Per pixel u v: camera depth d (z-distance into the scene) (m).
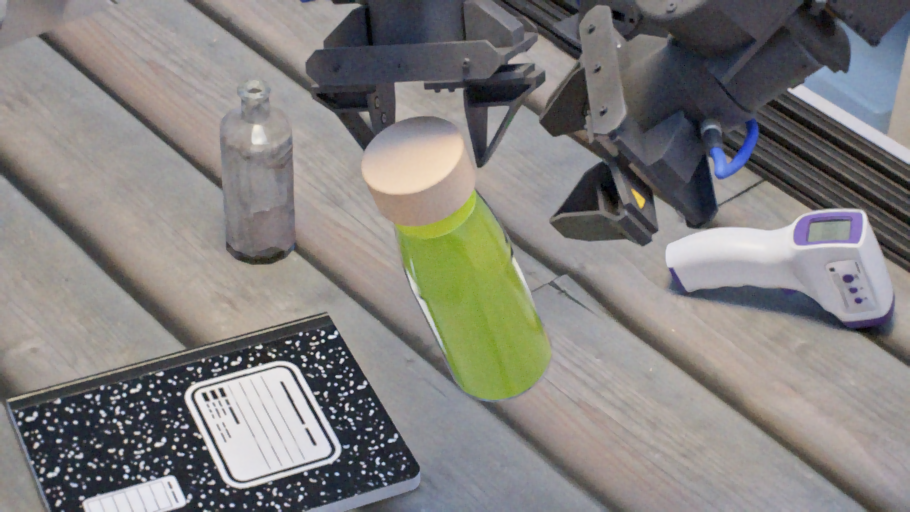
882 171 1.610
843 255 1.419
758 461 1.362
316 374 1.399
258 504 1.298
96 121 1.650
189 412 1.364
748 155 1.031
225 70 1.716
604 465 1.354
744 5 0.960
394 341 1.447
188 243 1.528
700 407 1.402
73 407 1.364
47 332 1.442
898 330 1.475
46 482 1.308
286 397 1.379
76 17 2.486
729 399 1.410
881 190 1.583
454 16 1.056
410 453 1.340
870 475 1.355
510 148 1.640
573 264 1.523
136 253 1.516
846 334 1.469
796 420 1.395
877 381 1.430
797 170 1.598
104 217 1.550
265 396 1.379
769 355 1.448
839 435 1.384
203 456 1.331
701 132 1.020
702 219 1.040
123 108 1.666
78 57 1.724
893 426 1.393
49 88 1.686
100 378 1.388
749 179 1.617
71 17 2.497
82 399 1.371
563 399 1.404
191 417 1.360
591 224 1.029
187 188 1.583
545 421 1.386
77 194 1.572
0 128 1.638
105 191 1.576
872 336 1.468
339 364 1.408
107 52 1.732
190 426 1.353
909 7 1.007
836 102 2.409
